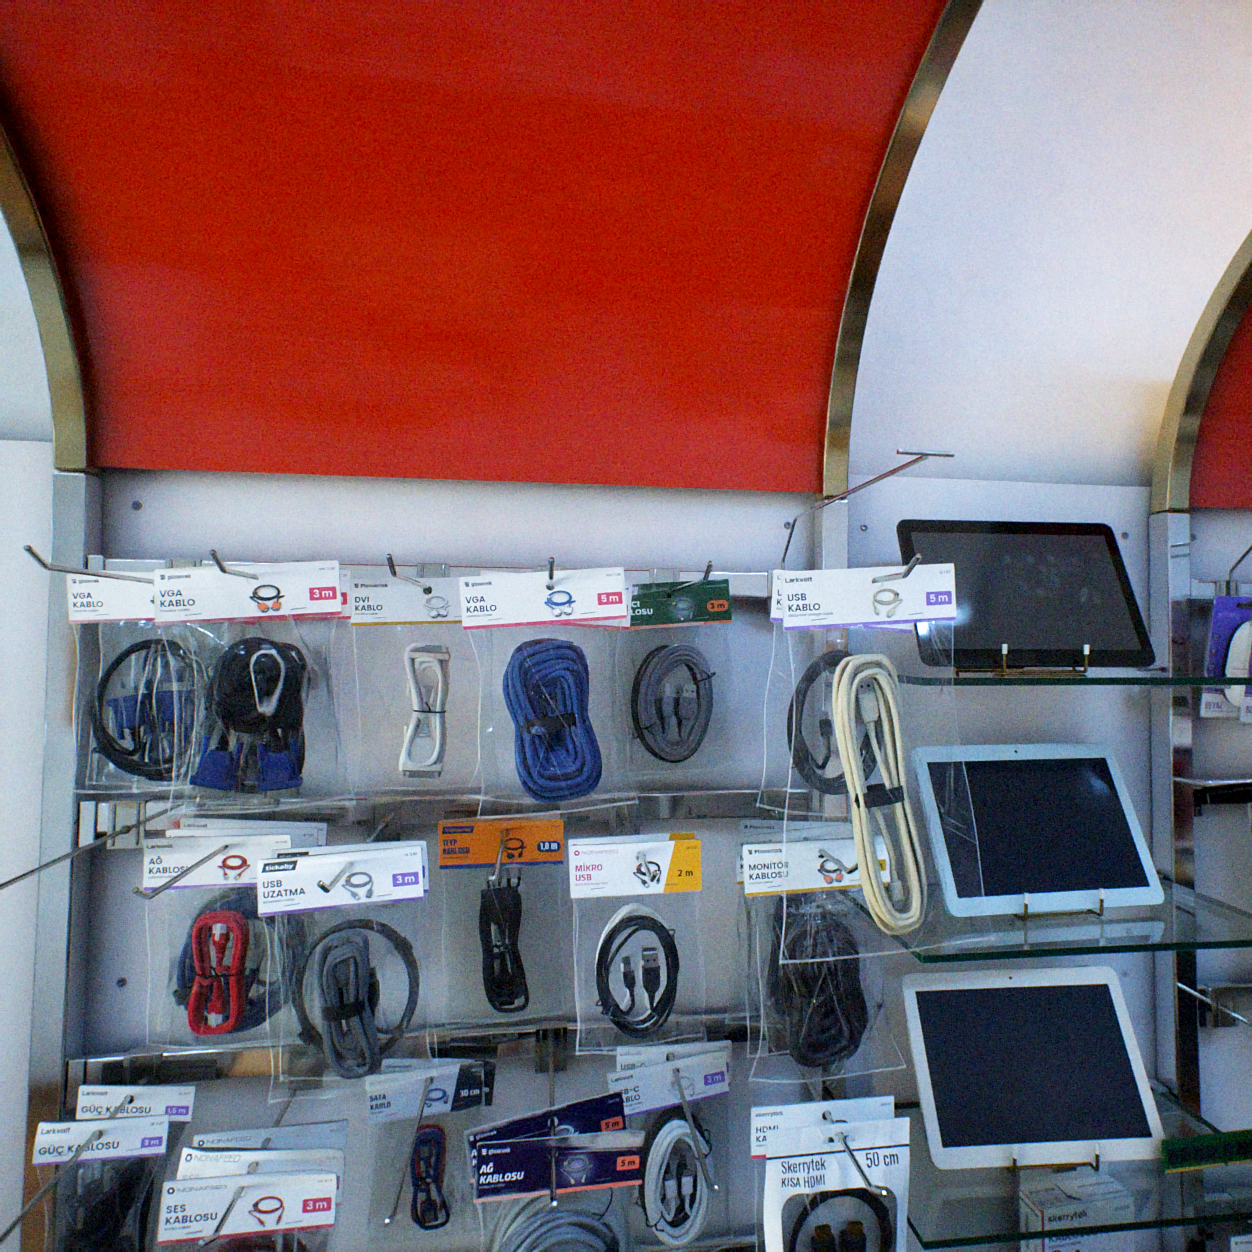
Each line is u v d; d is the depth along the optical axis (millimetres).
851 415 805
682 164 674
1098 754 821
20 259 662
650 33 590
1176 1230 852
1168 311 931
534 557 796
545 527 798
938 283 890
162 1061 713
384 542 775
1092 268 918
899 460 877
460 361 752
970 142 901
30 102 606
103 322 702
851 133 664
